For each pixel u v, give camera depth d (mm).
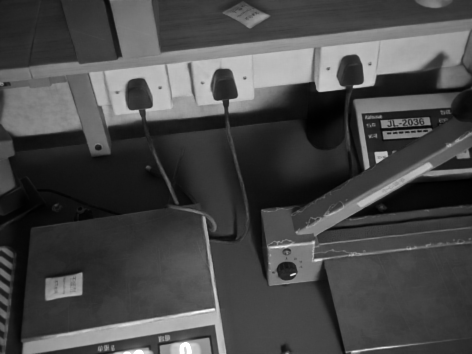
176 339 883
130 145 1270
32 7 878
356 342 877
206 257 942
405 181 880
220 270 1053
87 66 793
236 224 1119
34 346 879
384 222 1017
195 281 913
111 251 957
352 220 1023
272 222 968
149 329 889
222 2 864
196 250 951
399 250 980
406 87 1378
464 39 907
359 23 814
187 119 1371
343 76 854
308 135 1231
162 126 1377
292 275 966
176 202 1000
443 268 953
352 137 1256
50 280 920
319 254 980
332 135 1195
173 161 1233
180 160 1227
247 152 1241
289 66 905
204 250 950
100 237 977
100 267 938
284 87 1336
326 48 844
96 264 942
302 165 1210
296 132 1273
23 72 788
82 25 740
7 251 1096
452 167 1147
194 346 878
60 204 1171
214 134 1281
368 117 1190
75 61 787
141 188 1189
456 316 897
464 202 1129
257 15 826
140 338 882
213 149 1251
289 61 898
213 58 808
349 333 887
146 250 955
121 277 924
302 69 912
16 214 1143
